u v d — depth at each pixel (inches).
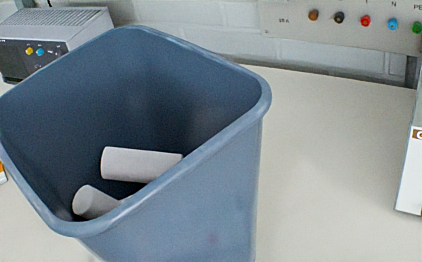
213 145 12.94
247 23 37.91
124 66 21.42
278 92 34.00
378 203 24.30
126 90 22.12
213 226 15.58
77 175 22.20
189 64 18.26
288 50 37.84
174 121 21.47
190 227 14.58
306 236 23.74
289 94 33.56
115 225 11.57
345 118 30.32
